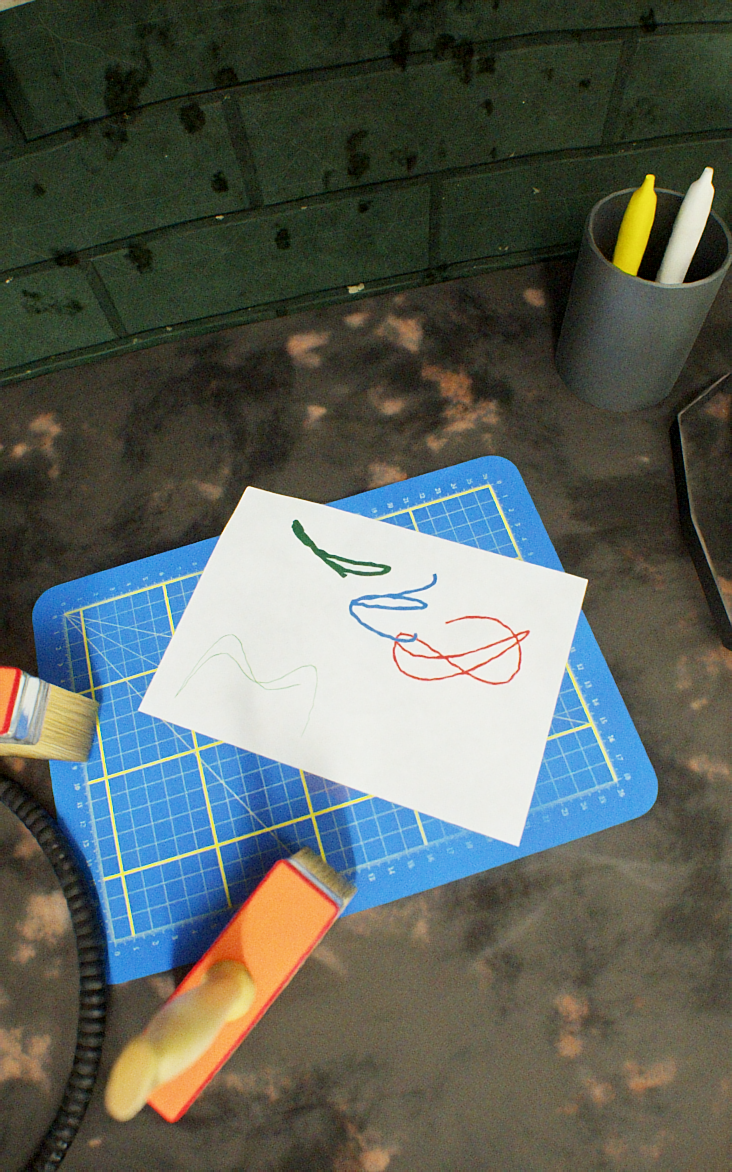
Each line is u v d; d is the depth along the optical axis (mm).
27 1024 314
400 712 359
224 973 242
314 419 437
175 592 393
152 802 349
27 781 360
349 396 442
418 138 383
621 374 396
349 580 389
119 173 361
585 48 348
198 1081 239
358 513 405
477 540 394
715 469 406
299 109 352
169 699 369
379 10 312
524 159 409
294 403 442
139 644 382
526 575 383
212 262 430
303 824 341
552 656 365
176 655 378
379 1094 297
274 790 348
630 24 338
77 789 354
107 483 428
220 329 482
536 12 326
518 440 422
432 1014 308
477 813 337
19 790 348
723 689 356
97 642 384
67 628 389
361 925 325
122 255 409
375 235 439
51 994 319
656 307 345
